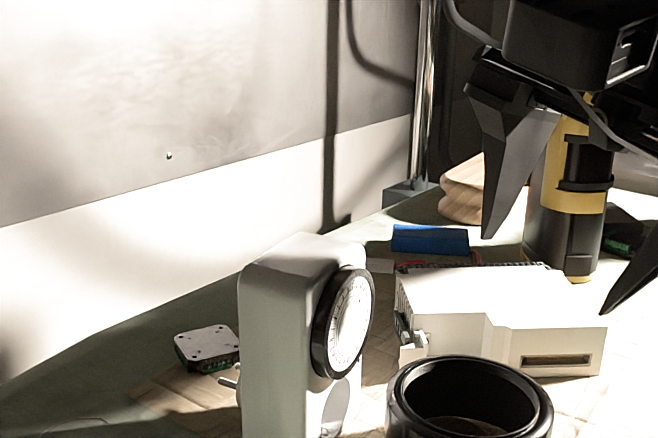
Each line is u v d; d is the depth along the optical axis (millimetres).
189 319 584
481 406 456
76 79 739
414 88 1233
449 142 1379
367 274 411
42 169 734
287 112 999
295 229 1080
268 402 401
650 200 884
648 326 582
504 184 388
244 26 899
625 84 319
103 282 831
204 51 859
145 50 795
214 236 952
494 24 1395
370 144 1178
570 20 257
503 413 448
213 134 903
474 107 375
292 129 1016
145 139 824
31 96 706
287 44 966
